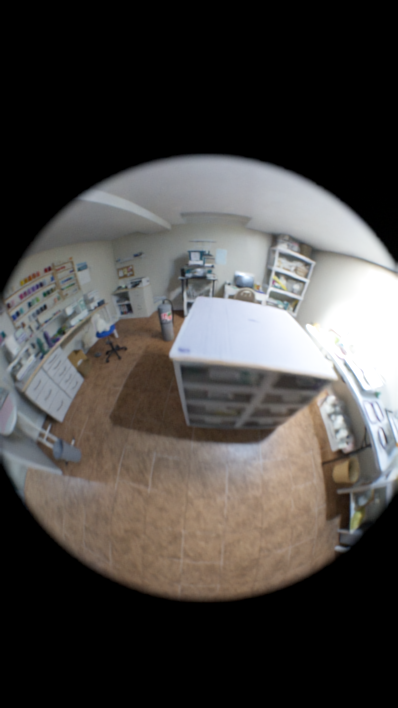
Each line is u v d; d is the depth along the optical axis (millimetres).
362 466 598
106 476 776
